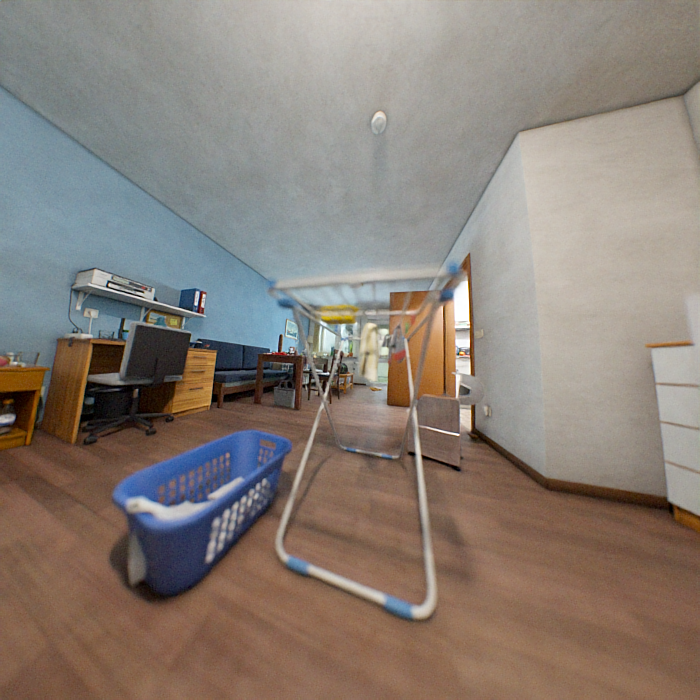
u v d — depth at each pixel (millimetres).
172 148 1391
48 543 517
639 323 894
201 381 1913
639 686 321
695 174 890
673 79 890
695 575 514
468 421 2121
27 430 1023
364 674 332
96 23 828
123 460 965
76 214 1369
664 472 804
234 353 2885
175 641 357
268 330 3935
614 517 736
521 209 1163
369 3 763
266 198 1844
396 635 388
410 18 794
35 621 362
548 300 1025
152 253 1877
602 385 910
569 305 993
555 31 793
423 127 1198
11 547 495
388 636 386
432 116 1137
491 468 1111
